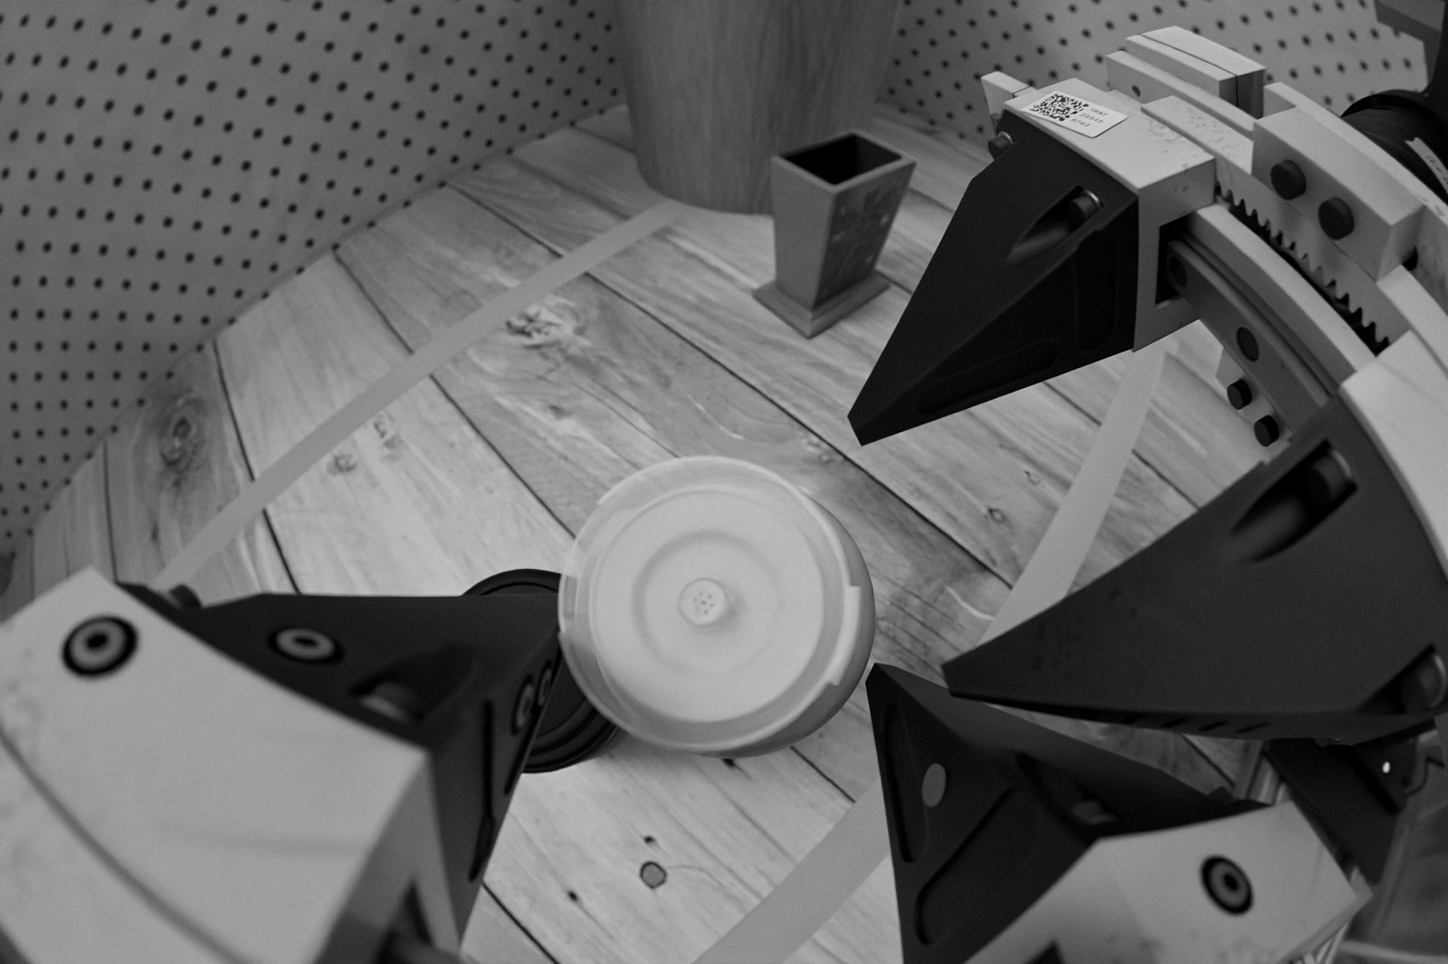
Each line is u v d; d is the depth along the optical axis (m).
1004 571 0.279
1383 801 0.126
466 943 0.179
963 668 0.068
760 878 0.203
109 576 0.261
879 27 0.321
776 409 0.336
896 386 0.094
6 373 0.202
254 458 0.318
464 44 0.400
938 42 0.494
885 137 0.550
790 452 0.320
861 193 0.294
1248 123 0.055
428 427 0.330
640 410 0.336
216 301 0.372
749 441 0.324
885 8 0.308
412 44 0.364
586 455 0.318
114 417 0.329
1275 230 0.052
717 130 0.380
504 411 0.336
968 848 0.053
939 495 0.305
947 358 0.088
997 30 0.434
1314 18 0.154
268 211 0.367
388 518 0.295
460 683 0.051
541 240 0.432
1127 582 0.055
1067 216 0.078
